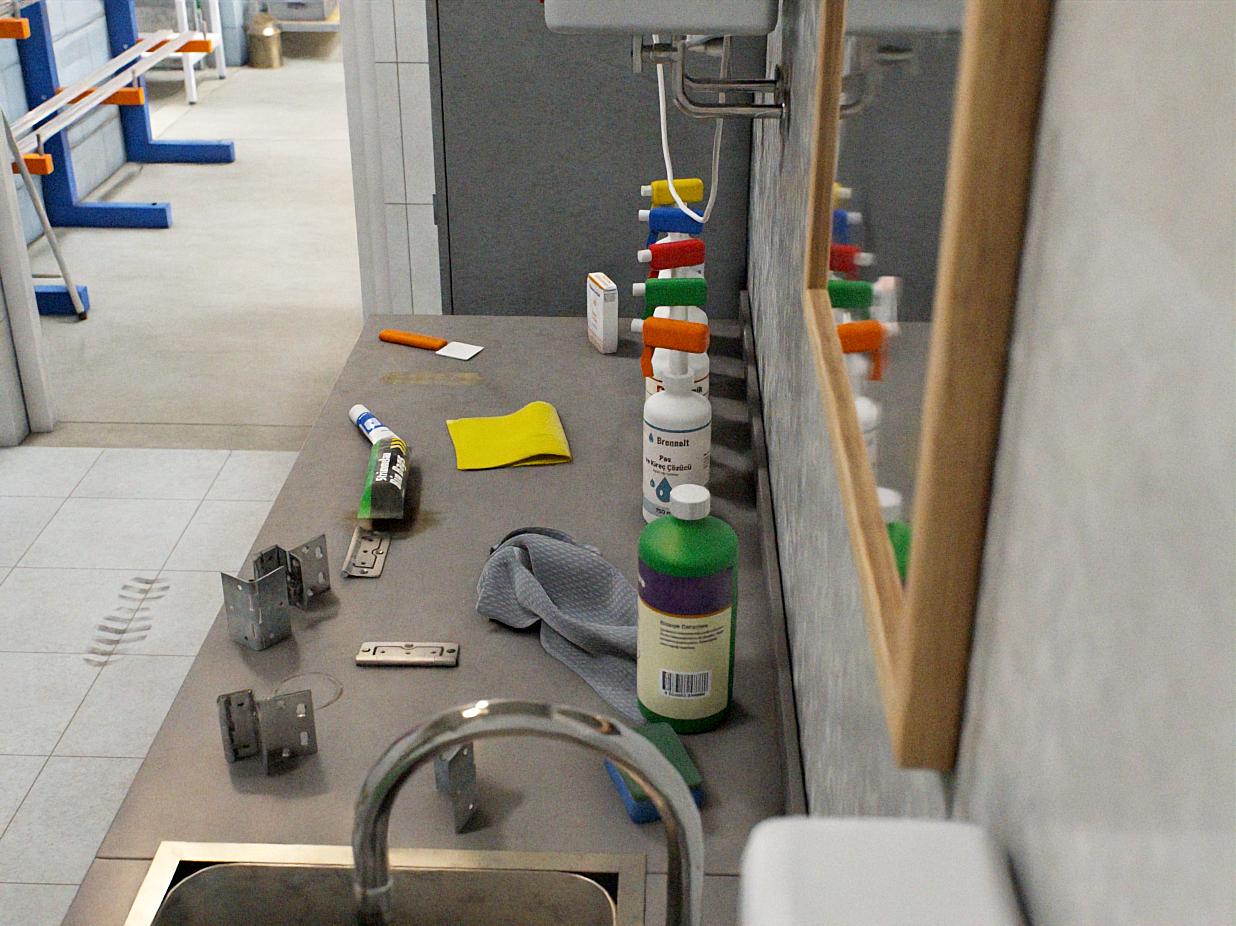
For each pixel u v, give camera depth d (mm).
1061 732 467
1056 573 477
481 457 1939
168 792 1350
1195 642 351
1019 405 531
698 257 1946
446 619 1605
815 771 1208
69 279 4597
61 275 4593
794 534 1445
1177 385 367
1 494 3665
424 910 1278
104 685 2955
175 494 3666
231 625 1560
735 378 2175
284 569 1549
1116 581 413
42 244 5348
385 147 3507
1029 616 511
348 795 1347
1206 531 345
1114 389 418
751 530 1777
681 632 1372
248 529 3511
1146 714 386
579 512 1816
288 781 1364
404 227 3593
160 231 5480
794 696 1412
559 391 2134
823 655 1164
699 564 1341
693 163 2376
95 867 1264
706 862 1269
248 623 1541
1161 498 377
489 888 1265
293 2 7969
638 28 1515
